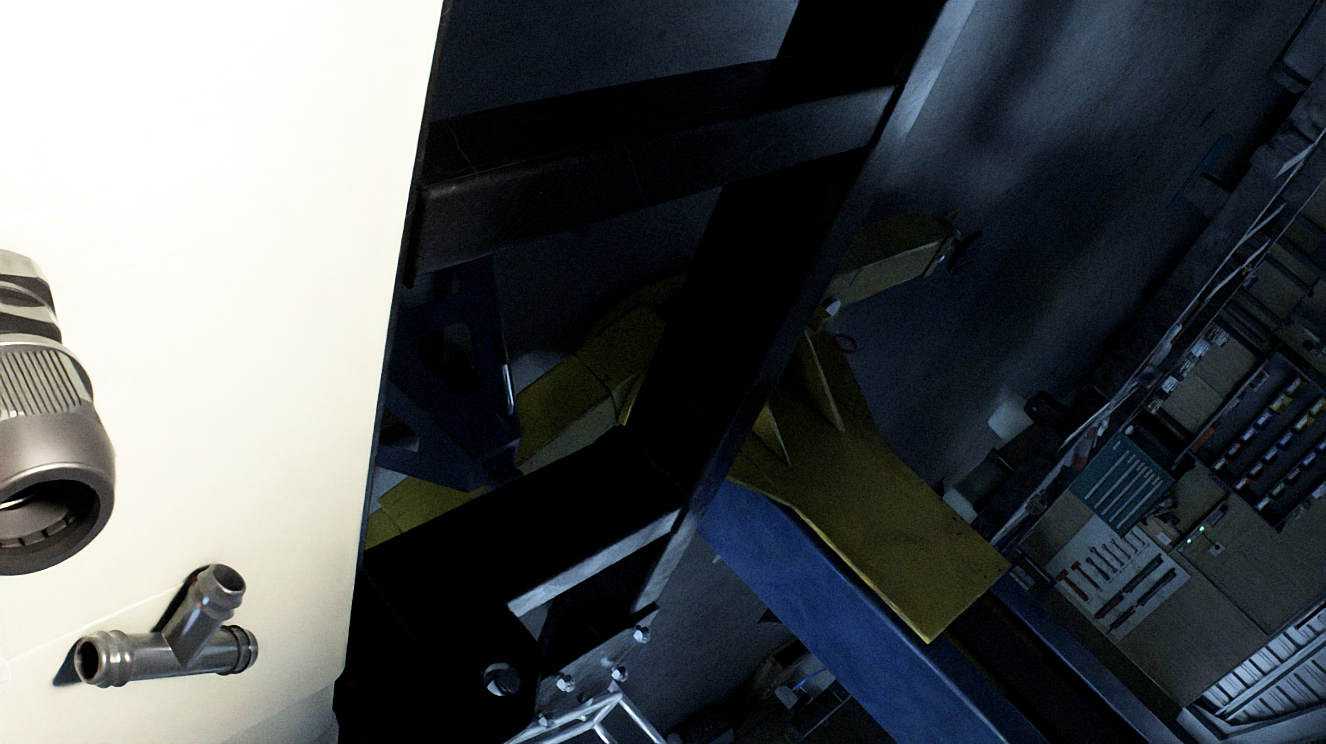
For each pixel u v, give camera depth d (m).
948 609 1.536
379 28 0.244
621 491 0.918
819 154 0.624
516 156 0.450
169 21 0.203
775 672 5.649
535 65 1.136
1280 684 7.355
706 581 3.425
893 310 2.717
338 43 0.239
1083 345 5.873
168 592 0.347
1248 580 7.055
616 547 0.889
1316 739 7.040
